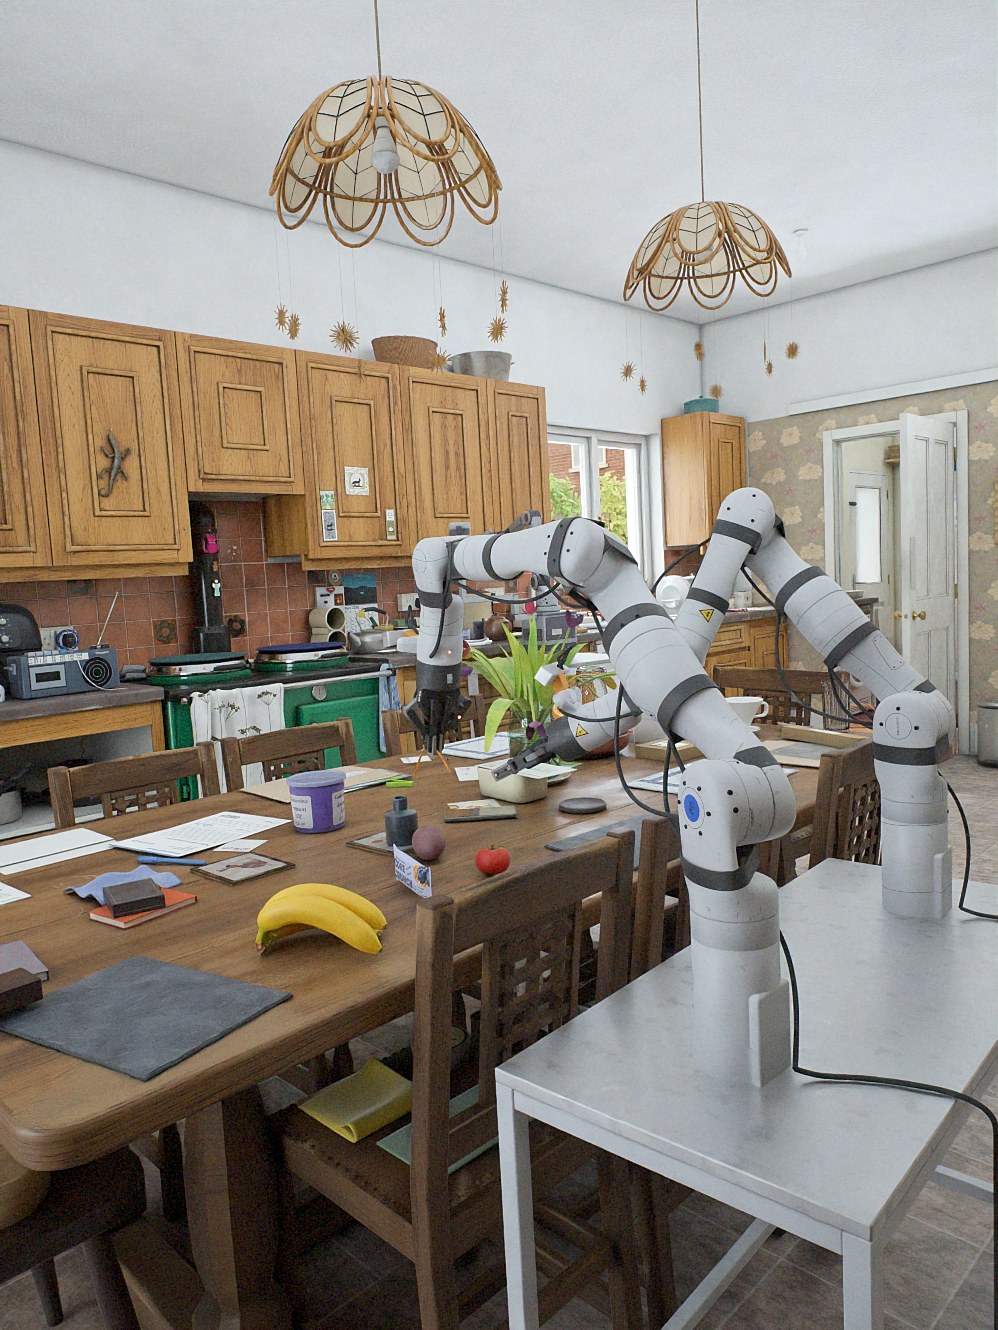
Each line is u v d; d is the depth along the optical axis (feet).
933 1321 5.035
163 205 12.951
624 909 4.496
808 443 20.607
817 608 4.805
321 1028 3.559
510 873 3.949
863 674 4.809
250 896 5.004
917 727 4.428
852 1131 2.888
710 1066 3.235
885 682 4.761
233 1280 4.442
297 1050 3.486
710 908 3.165
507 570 4.377
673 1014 3.701
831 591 4.822
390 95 5.550
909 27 10.084
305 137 5.588
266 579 14.229
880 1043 3.399
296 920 4.054
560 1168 4.409
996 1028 3.462
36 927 4.705
